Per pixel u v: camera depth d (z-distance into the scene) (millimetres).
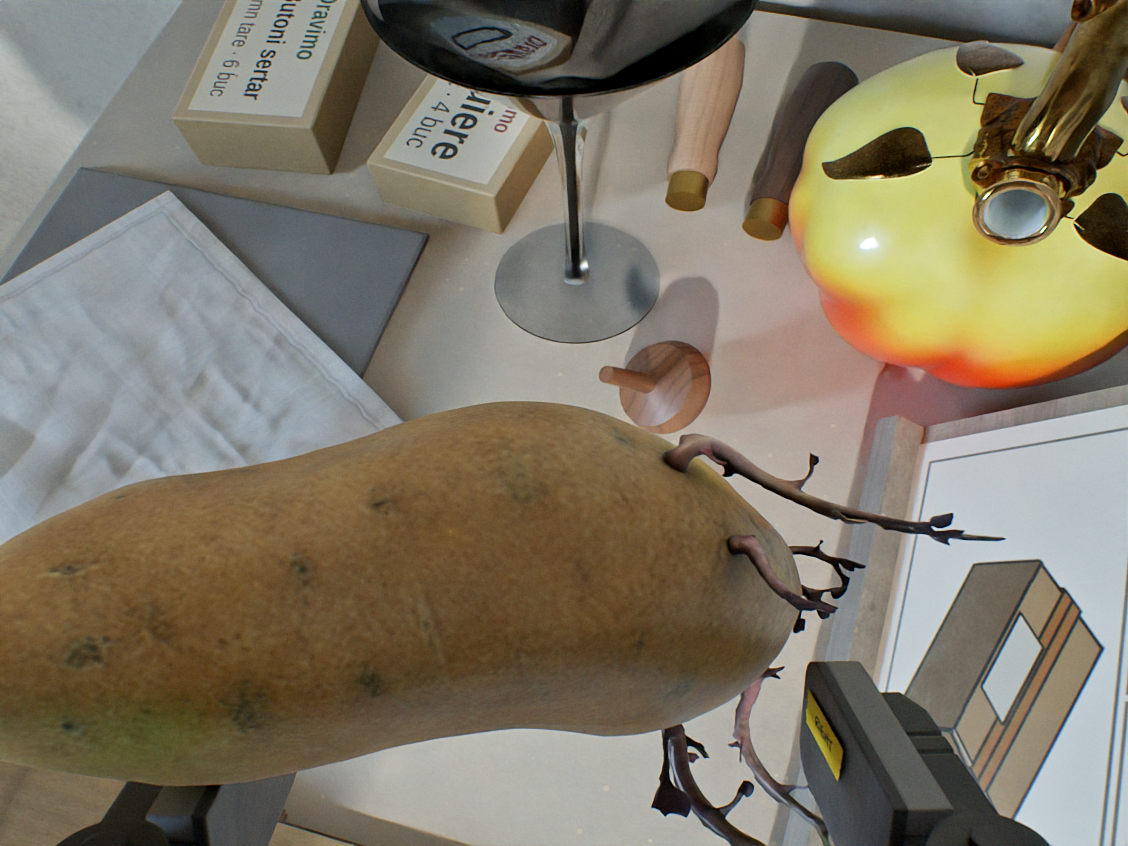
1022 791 282
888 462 382
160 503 108
